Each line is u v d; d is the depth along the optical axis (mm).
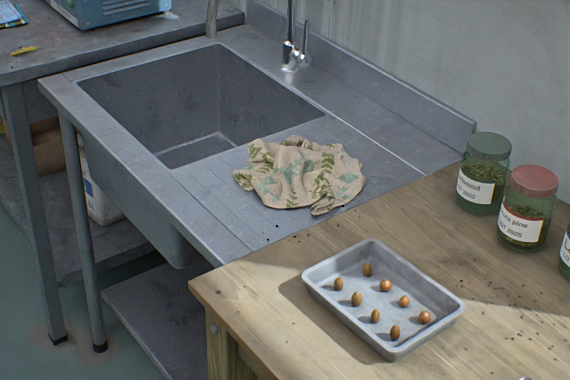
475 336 1177
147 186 1502
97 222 2424
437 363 1130
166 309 2195
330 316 1202
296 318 1196
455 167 1553
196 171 1550
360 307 1214
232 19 2147
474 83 1566
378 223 1397
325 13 1880
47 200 2528
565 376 1118
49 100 1817
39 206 2076
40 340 2355
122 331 2395
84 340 2360
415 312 1209
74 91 1801
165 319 2163
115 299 2222
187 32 2077
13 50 1920
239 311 1204
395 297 1235
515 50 1457
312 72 1917
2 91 1893
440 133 1662
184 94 2048
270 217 1435
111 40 1984
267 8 2038
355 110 1769
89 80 1864
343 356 1136
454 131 1627
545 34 1393
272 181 1512
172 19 2103
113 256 2317
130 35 2012
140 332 2120
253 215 1438
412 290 1249
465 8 1523
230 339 1260
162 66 1971
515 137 1524
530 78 1450
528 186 1273
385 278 1271
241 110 2048
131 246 2353
